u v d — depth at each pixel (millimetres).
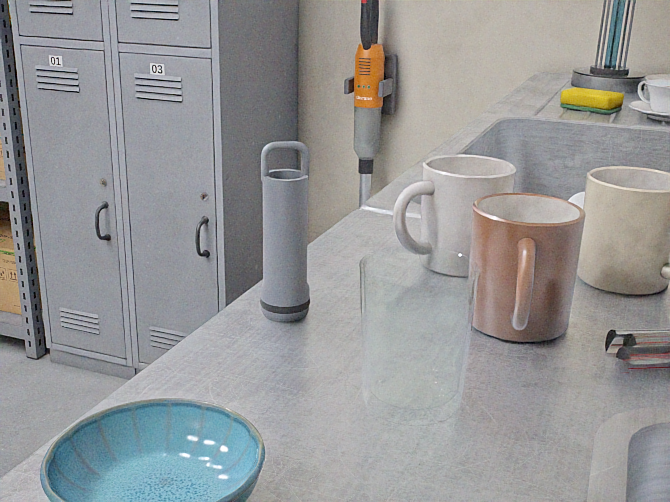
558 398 531
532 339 603
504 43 2097
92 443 441
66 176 2180
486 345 601
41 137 2171
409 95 2232
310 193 2437
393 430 491
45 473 394
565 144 1457
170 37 1935
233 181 2059
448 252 720
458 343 603
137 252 2171
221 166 1993
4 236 2531
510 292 593
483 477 449
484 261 600
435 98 2208
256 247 2238
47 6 2036
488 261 597
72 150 2146
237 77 2000
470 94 2170
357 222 870
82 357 2377
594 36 2013
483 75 2142
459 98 2184
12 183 2258
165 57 1957
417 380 550
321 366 565
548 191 1490
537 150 1478
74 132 2126
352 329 622
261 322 630
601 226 689
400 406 517
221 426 454
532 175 1493
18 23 2089
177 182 2055
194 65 1935
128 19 1963
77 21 2018
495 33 2098
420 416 507
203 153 2000
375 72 2142
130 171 2098
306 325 627
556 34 2044
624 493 331
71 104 2102
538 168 1486
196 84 1949
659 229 674
